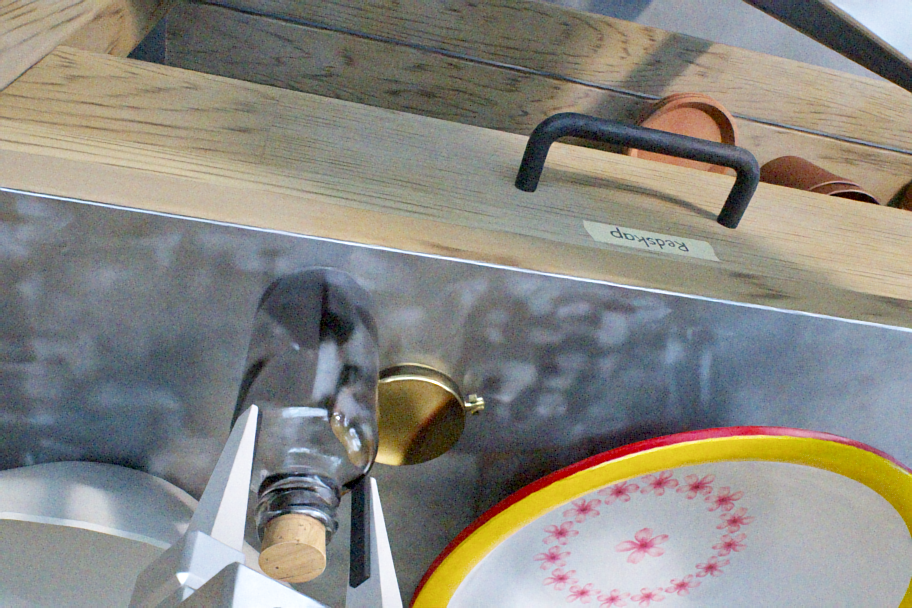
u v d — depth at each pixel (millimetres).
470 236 255
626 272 261
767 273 308
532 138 309
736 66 816
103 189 224
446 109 814
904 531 276
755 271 307
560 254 260
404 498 307
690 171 409
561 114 306
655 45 794
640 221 323
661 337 269
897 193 931
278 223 233
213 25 741
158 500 231
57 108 281
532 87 808
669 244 308
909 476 252
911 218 419
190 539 132
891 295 320
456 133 360
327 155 303
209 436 277
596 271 256
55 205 218
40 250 226
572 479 237
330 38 759
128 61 348
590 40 784
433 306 252
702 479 307
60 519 197
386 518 313
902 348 283
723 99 837
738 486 312
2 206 217
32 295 235
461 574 261
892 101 857
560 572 336
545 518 312
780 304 270
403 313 252
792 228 360
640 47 794
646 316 263
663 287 259
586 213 316
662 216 333
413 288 247
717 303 262
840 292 290
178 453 280
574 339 266
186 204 228
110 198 222
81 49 347
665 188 365
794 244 343
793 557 331
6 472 234
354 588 172
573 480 237
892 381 293
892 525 277
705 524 325
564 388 279
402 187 294
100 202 220
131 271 233
